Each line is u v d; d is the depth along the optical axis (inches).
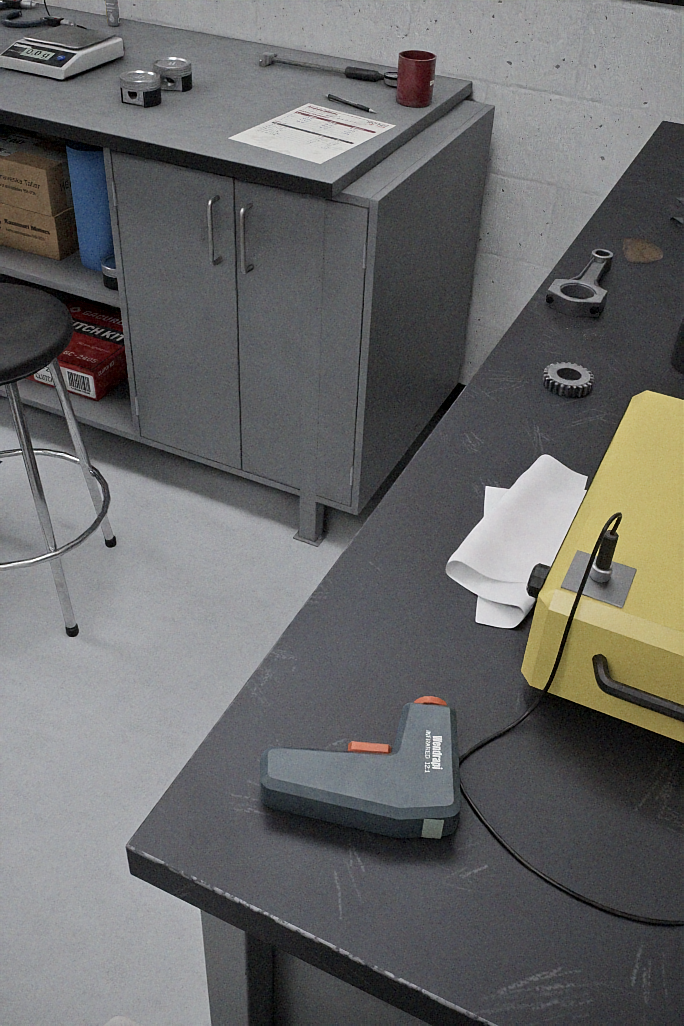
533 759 31.92
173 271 82.37
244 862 28.65
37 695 77.93
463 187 87.56
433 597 37.55
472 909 27.84
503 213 96.29
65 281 89.33
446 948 26.93
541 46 86.26
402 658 35.07
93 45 87.39
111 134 75.38
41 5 104.84
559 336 53.78
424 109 83.25
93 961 61.81
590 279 58.11
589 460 44.92
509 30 86.67
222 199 76.26
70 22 97.47
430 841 29.45
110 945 62.65
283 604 86.97
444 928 27.37
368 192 71.62
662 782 31.45
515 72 88.43
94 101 81.12
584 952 27.01
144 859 28.81
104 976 61.12
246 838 29.26
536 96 88.80
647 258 62.04
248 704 33.16
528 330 54.16
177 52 93.30
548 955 26.90
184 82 83.64
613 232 65.01
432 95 84.13
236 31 97.81
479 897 28.13
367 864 28.77
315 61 92.97
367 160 74.02
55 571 79.16
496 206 96.20
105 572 89.14
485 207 96.75
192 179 76.43
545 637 31.58
